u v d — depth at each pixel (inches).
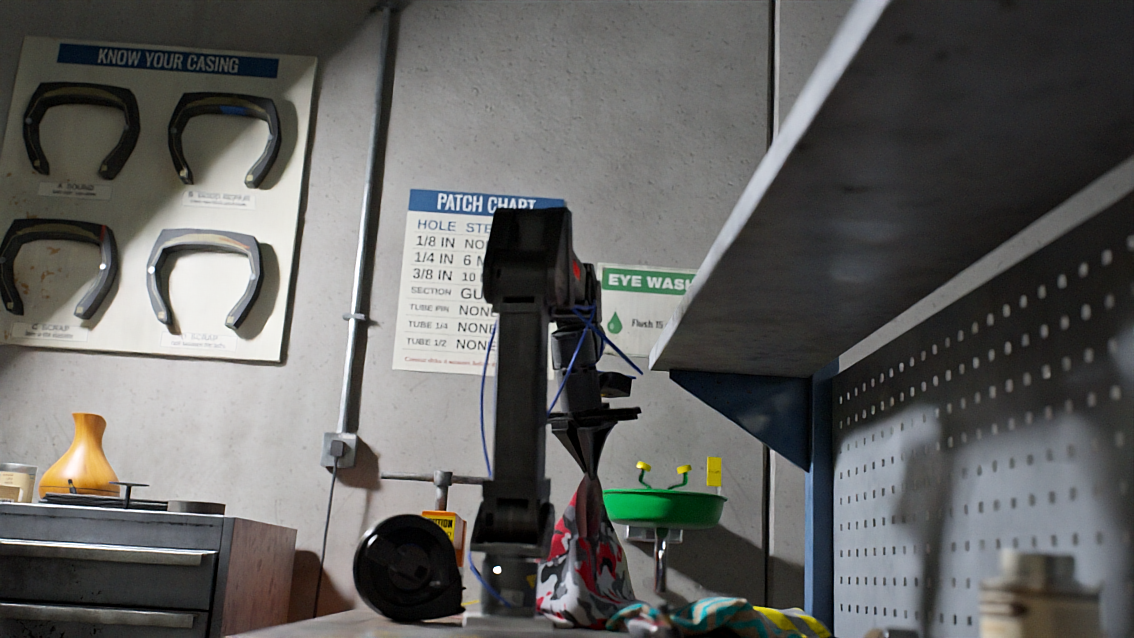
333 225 113.54
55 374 108.54
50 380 108.38
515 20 120.13
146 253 111.12
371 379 109.83
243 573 85.26
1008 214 36.65
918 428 51.04
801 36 121.22
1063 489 36.91
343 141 115.83
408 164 115.53
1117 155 31.35
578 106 118.00
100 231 109.42
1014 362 41.31
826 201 36.43
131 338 108.96
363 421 108.77
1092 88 27.38
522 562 44.21
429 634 32.26
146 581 79.75
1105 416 34.53
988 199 35.38
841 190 35.35
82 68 115.67
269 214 112.70
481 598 44.39
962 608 44.64
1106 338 34.78
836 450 64.35
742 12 121.61
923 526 49.58
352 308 110.53
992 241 39.50
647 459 109.12
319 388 109.37
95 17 118.00
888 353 56.07
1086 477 35.45
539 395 46.03
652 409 110.36
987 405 43.50
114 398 108.23
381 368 110.14
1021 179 33.55
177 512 82.84
